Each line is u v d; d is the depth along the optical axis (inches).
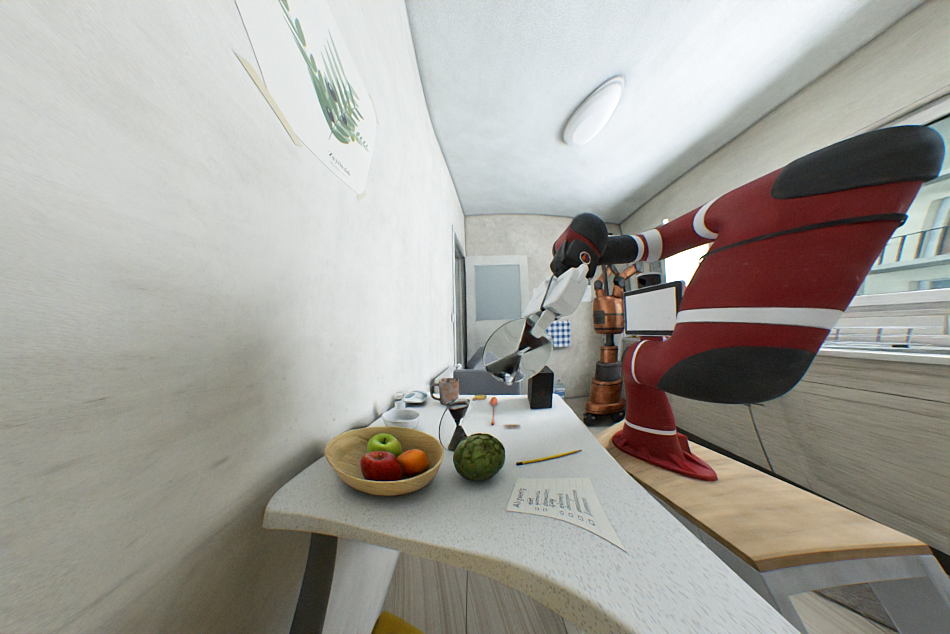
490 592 24.85
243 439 10.18
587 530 8.73
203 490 9.35
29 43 8.01
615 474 12.03
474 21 38.13
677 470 18.28
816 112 57.69
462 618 23.48
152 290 8.08
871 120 53.13
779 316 12.79
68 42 8.42
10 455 7.11
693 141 63.39
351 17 21.62
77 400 7.41
